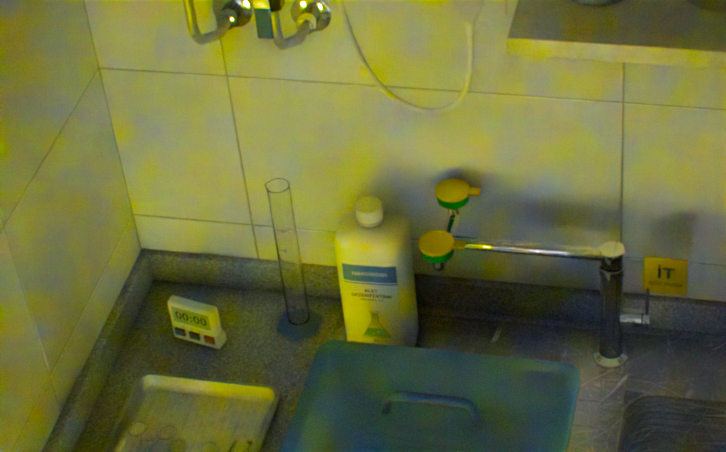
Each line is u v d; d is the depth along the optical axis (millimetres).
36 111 1974
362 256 2098
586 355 2181
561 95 2011
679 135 2010
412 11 1979
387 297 2137
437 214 2185
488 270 2230
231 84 2117
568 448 2057
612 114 2013
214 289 2344
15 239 1948
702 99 1967
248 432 2125
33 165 1979
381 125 2106
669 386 2125
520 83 2013
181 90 2143
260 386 2163
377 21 2000
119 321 2250
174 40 2090
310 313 2276
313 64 2066
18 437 2003
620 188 2086
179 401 2177
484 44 1987
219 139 2184
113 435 2117
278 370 2211
